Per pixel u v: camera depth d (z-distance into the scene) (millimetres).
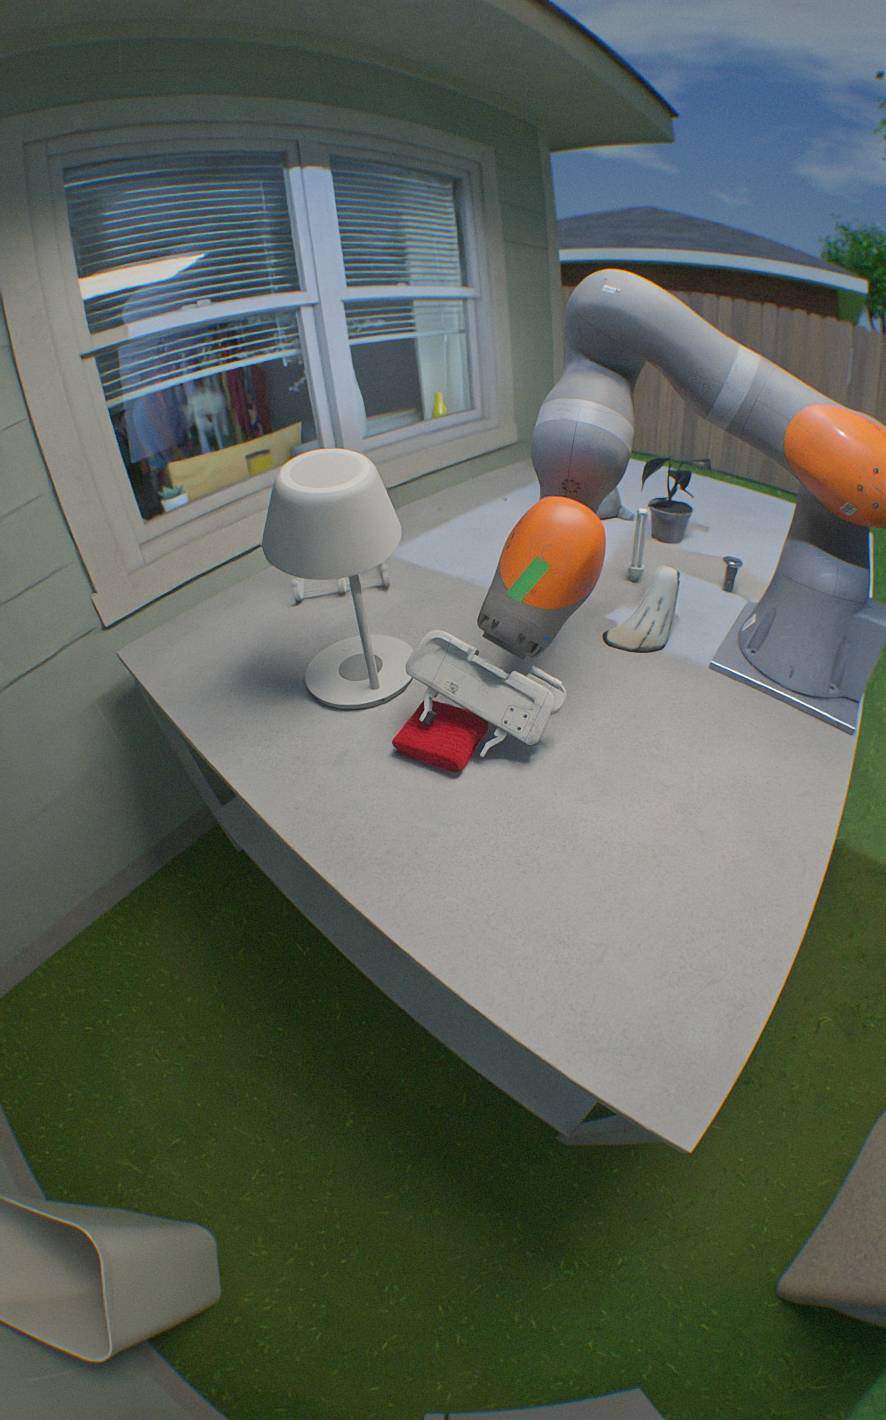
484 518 1340
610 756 664
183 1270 493
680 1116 325
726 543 1152
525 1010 432
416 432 1622
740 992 403
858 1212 415
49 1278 368
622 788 622
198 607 1120
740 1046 361
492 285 1460
